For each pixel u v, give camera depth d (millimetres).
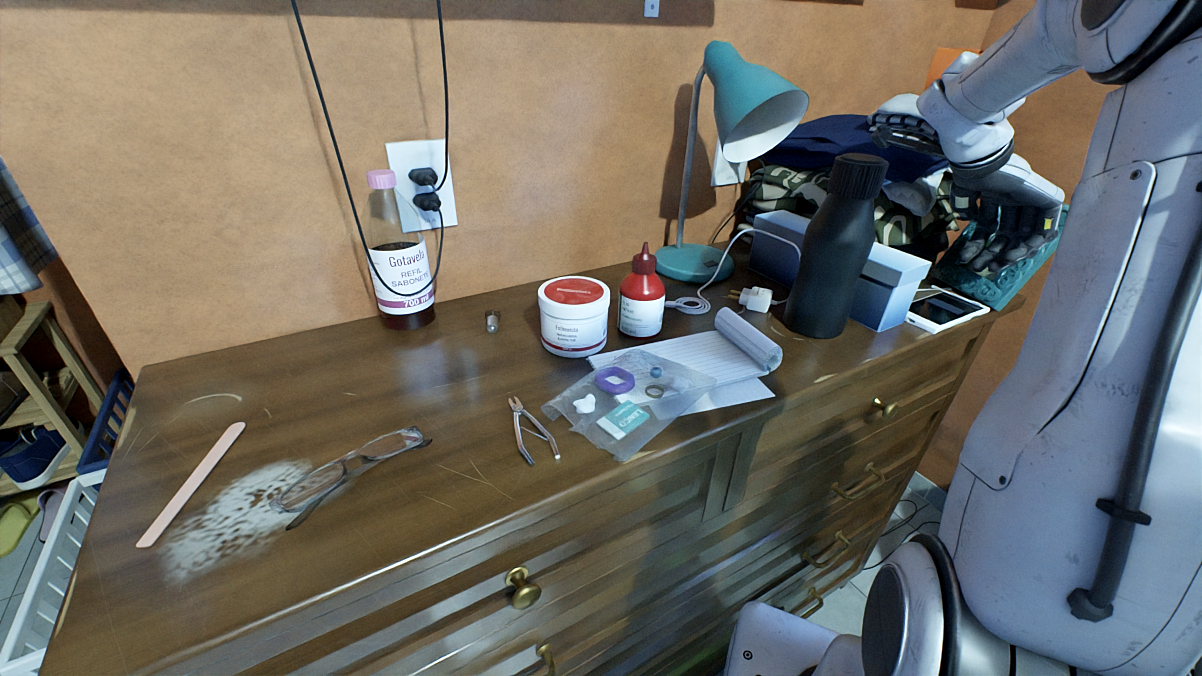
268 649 387
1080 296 223
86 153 511
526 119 719
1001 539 226
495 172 734
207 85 532
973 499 251
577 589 581
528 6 650
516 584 494
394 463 478
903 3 974
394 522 421
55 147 498
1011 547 222
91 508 1480
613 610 656
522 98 702
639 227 916
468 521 423
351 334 677
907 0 976
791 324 702
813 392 598
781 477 716
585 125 768
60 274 1327
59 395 1318
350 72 589
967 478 263
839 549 1043
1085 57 242
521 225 796
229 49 527
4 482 1306
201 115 542
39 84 473
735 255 945
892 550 1409
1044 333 243
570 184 804
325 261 676
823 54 936
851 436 774
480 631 522
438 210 644
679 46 783
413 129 652
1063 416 216
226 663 373
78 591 364
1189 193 193
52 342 1347
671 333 695
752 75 649
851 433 768
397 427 521
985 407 268
